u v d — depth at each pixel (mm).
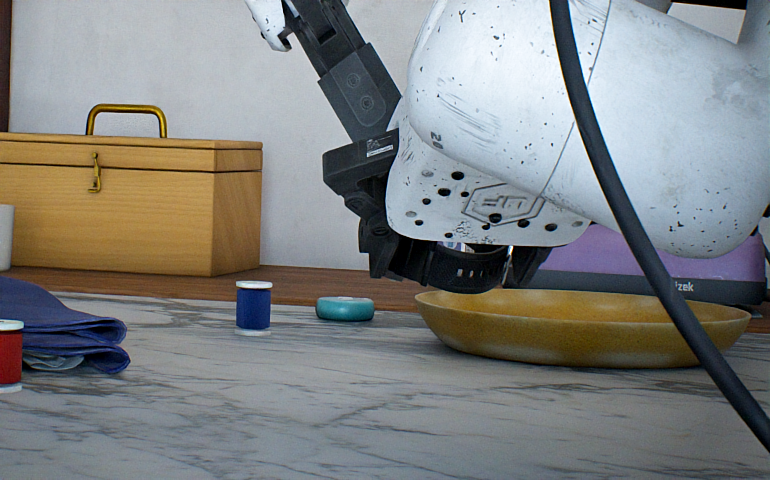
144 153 2007
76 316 1228
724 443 969
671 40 689
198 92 2241
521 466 878
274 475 832
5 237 2053
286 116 2214
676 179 680
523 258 972
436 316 1318
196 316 1516
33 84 2292
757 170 679
